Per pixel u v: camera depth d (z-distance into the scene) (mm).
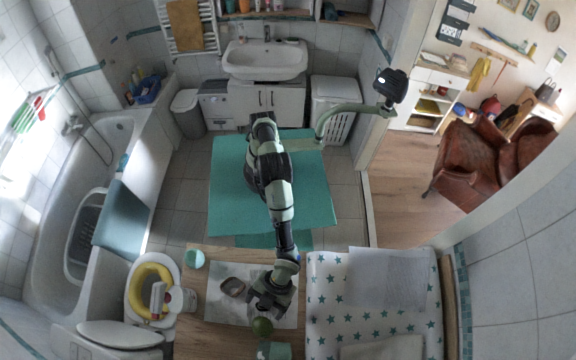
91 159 1635
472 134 1596
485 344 366
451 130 1736
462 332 481
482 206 522
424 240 1651
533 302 262
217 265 739
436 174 1630
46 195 1181
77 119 1419
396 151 2126
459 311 528
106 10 1140
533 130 1198
